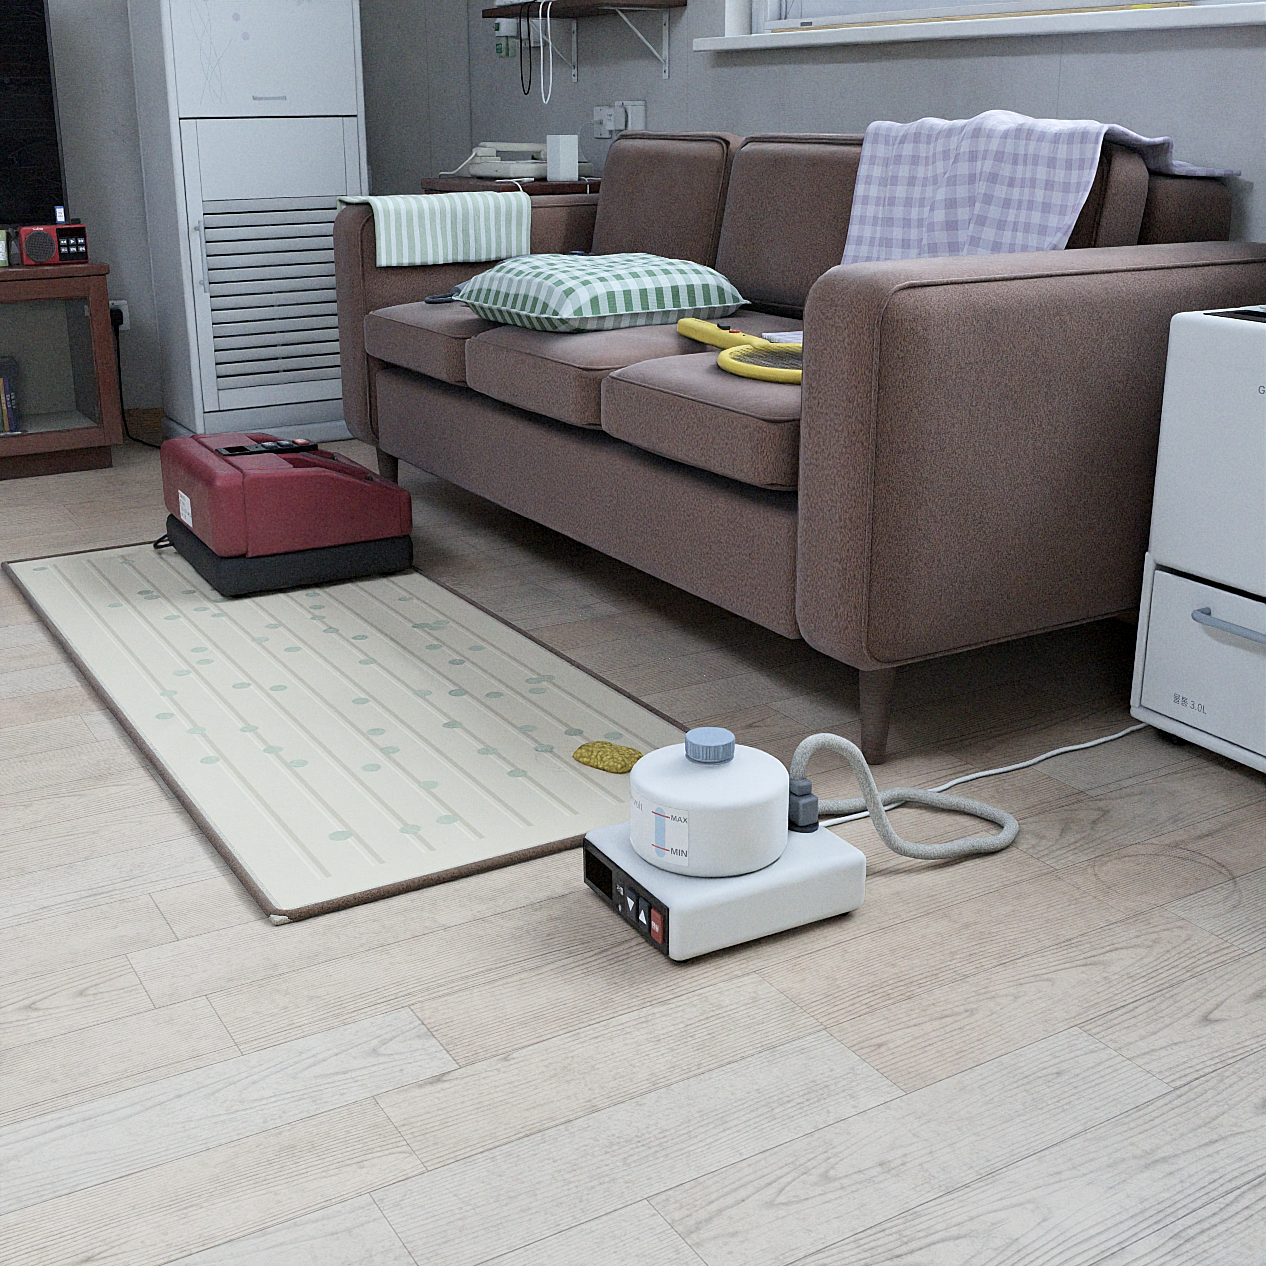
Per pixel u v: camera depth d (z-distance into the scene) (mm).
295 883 1613
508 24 3682
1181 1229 1116
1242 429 1756
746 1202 1150
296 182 3592
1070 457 1875
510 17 3560
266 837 1716
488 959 1485
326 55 3548
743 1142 1218
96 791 1854
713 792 1477
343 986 1439
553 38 3701
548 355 2339
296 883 1613
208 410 3630
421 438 2840
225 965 1475
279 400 3711
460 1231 1122
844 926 1541
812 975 1454
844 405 1738
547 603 2552
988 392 1777
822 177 2479
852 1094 1277
